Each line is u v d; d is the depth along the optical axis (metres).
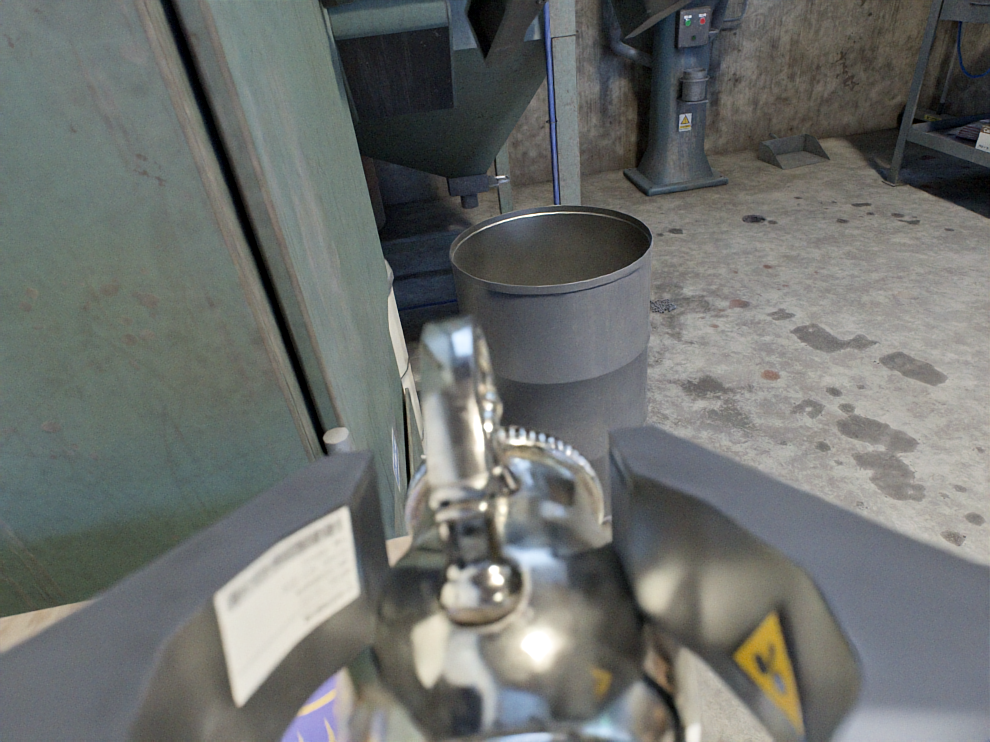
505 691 0.086
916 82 2.608
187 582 0.073
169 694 0.061
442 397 0.098
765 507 0.079
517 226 1.332
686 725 0.096
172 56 0.217
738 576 0.077
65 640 0.063
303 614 0.085
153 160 0.222
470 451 0.093
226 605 0.071
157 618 0.066
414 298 2.359
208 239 0.241
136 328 0.256
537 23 1.182
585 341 1.082
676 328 2.003
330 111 0.514
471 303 1.116
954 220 2.470
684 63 2.793
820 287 2.132
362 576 0.095
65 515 0.301
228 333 0.264
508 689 0.086
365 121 1.446
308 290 0.296
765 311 2.036
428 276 2.510
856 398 1.632
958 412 1.550
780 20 3.133
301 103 0.375
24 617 0.248
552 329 1.062
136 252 0.239
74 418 0.273
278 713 0.080
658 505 0.090
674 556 0.089
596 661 0.090
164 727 0.059
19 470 0.283
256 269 0.272
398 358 1.220
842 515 0.075
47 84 0.204
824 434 1.531
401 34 1.032
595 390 1.149
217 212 0.236
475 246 1.288
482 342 0.126
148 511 0.309
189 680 0.065
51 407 0.268
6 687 0.057
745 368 1.788
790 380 1.722
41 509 0.297
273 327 0.283
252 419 0.290
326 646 0.090
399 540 0.262
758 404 1.650
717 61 3.189
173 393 0.275
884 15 3.209
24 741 0.051
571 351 1.088
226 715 0.071
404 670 0.091
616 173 3.365
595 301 1.044
